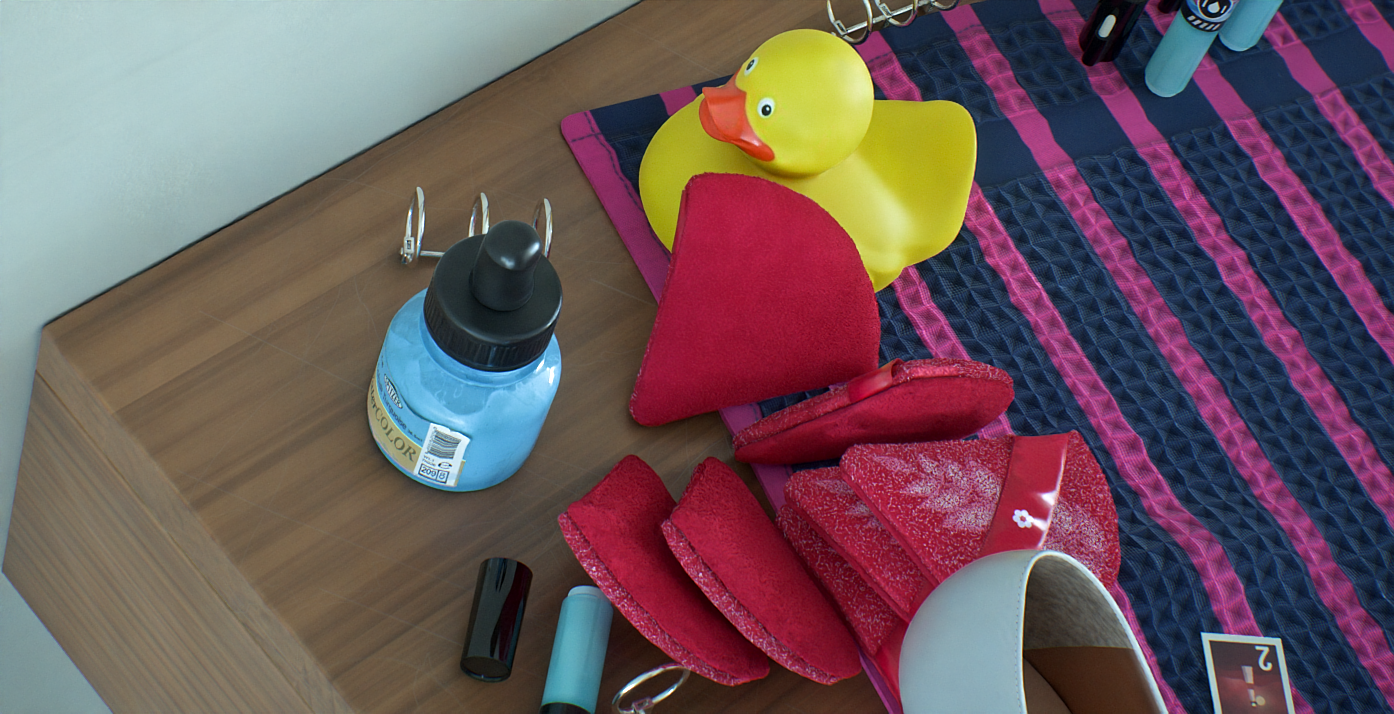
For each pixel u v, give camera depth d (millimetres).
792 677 892
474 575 887
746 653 869
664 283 928
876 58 1037
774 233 925
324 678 859
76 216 871
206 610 900
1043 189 1020
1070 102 1046
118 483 909
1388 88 1084
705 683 884
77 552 954
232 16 849
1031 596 811
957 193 976
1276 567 947
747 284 925
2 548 1002
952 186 976
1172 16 1081
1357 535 965
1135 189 1029
